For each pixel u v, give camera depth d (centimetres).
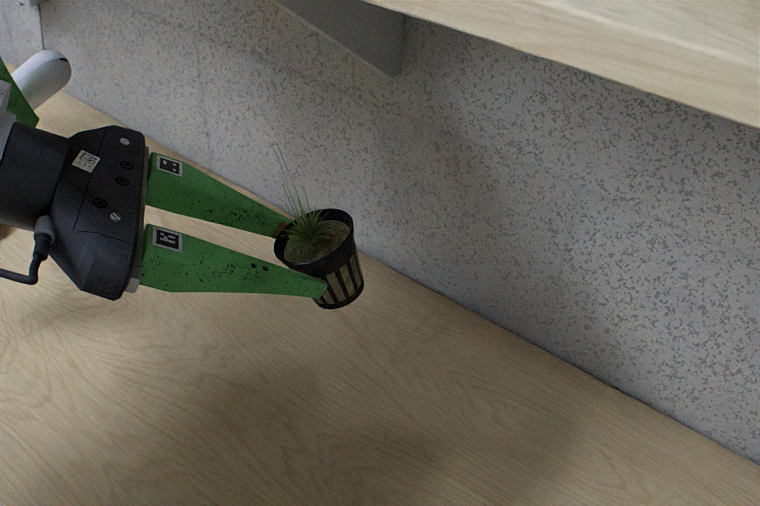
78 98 101.4
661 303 55.4
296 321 67.3
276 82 72.0
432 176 64.5
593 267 57.9
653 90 22.6
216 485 53.6
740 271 49.8
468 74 56.7
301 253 46.7
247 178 83.5
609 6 23.3
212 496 52.9
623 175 52.2
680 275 53.1
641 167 50.9
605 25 22.6
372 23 54.7
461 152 61.0
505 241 62.7
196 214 47.2
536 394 61.2
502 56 53.9
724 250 49.9
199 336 65.5
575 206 56.2
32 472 53.9
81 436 56.6
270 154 78.4
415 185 66.4
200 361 63.1
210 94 80.2
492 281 66.0
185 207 46.6
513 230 61.5
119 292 37.8
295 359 63.6
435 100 60.1
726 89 21.1
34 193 38.0
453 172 62.7
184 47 79.1
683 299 53.9
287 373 62.4
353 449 56.4
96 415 58.3
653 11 23.1
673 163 49.2
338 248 45.3
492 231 63.1
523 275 63.2
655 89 22.5
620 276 56.6
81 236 36.9
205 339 65.2
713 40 21.4
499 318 67.8
